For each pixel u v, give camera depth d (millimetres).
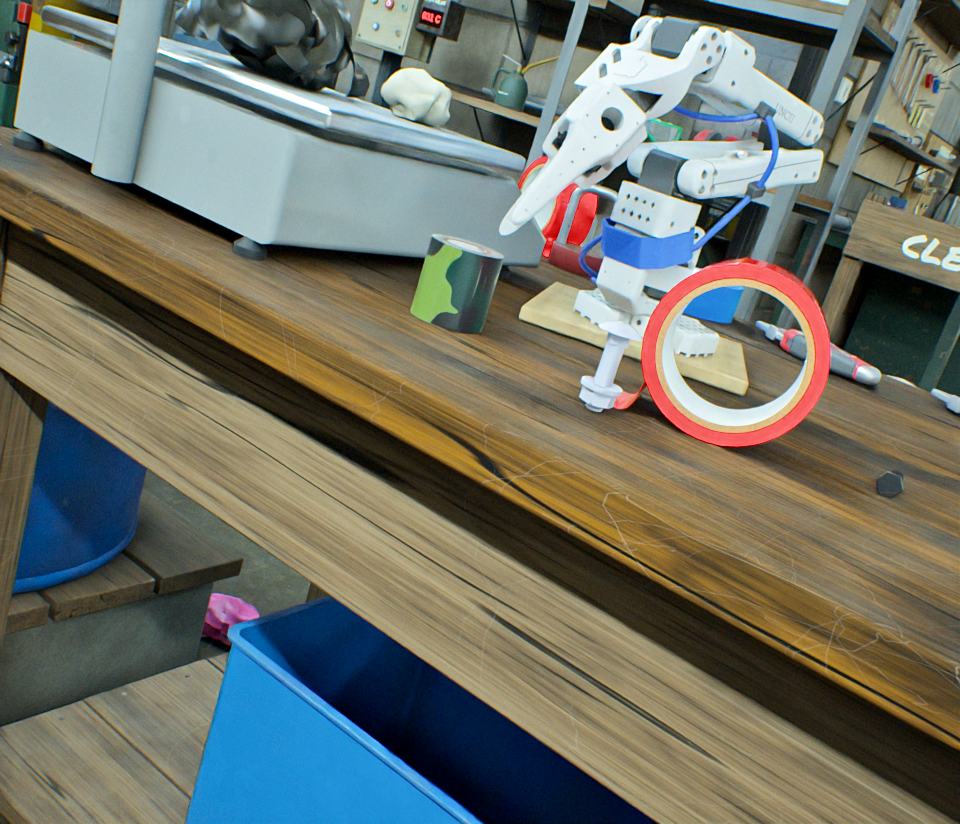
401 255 779
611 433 540
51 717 1091
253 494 660
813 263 2718
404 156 742
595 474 468
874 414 824
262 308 576
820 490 557
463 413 503
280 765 871
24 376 795
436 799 769
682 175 699
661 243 708
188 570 1495
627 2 3034
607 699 524
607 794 1061
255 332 580
